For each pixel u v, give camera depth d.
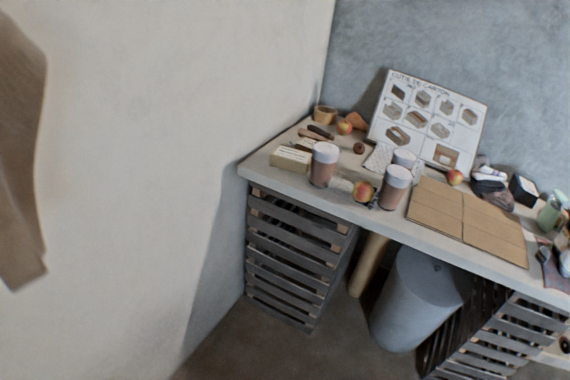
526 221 0.851
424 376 1.072
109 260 0.574
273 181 0.869
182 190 0.743
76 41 0.336
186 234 0.827
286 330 1.298
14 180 0.250
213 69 0.668
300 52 1.031
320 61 1.230
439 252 0.714
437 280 1.049
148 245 0.687
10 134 0.229
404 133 1.083
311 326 1.242
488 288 0.900
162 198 0.682
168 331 0.901
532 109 0.905
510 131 1.004
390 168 0.760
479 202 0.893
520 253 0.699
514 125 0.983
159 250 0.735
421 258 1.141
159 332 0.850
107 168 0.500
